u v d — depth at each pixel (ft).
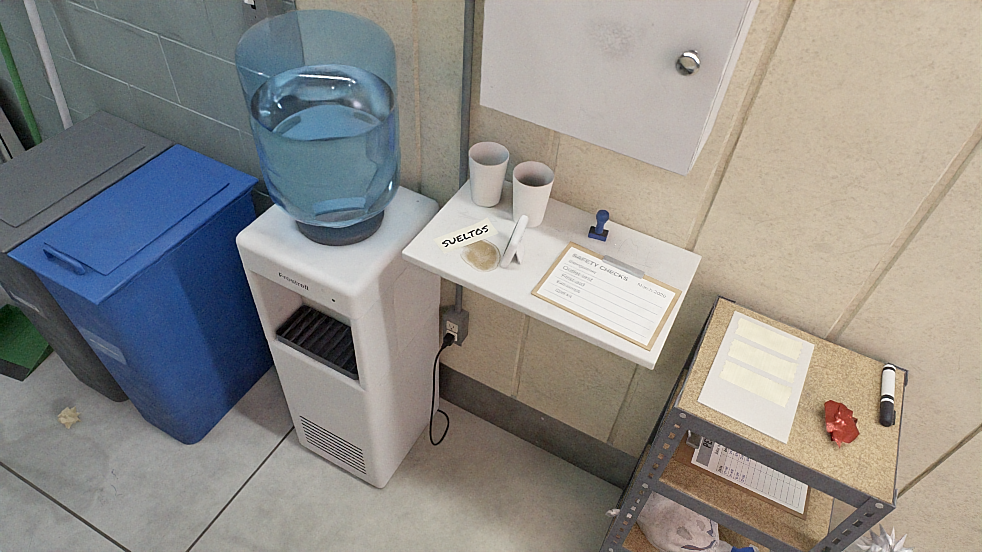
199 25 4.952
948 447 4.124
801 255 3.741
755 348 3.823
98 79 6.132
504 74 3.315
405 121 4.566
